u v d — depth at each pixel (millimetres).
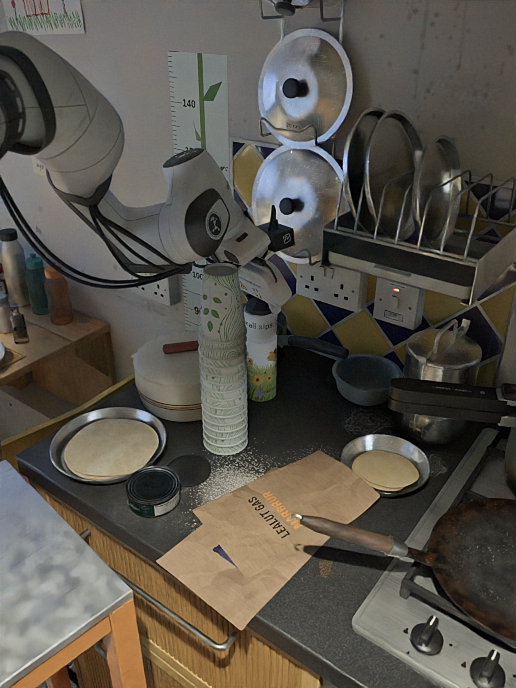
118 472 1028
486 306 1095
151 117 1404
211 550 897
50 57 663
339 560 884
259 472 1042
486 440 1105
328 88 1069
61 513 1102
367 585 847
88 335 1784
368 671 741
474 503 902
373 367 1269
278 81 1117
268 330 1137
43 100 649
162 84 1346
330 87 1068
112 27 1366
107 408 1159
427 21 971
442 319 1158
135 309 1735
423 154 903
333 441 1113
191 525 941
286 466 1051
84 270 1808
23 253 1877
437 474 1038
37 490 1116
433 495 995
